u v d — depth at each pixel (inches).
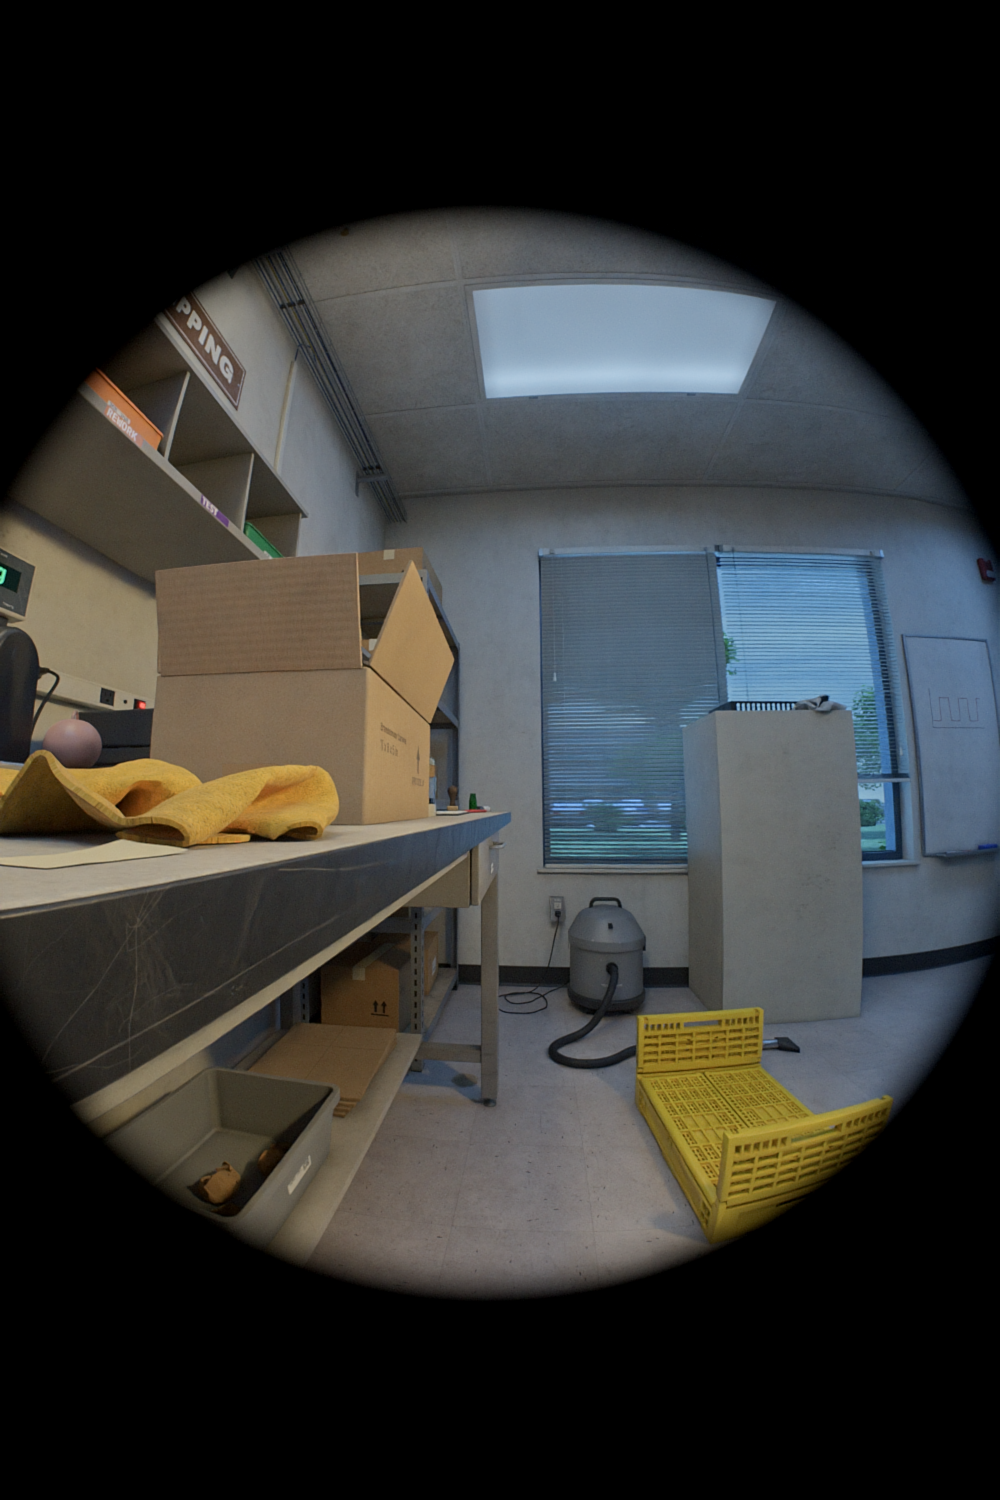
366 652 59.77
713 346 66.00
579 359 70.86
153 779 8.23
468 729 101.03
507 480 102.85
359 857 7.38
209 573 15.11
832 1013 70.26
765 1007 71.64
